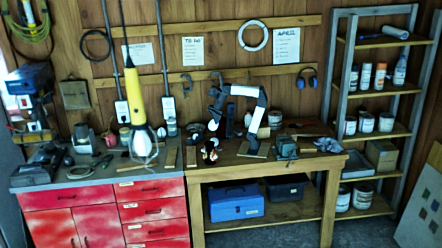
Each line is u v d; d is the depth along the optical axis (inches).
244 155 97.81
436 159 102.60
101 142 108.15
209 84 110.00
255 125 96.29
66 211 94.82
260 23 100.50
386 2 105.44
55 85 104.21
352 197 127.51
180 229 102.50
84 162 98.11
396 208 124.04
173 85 108.72
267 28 104.48
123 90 107.45
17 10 94.06
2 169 96.88
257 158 96.75
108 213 96.82
